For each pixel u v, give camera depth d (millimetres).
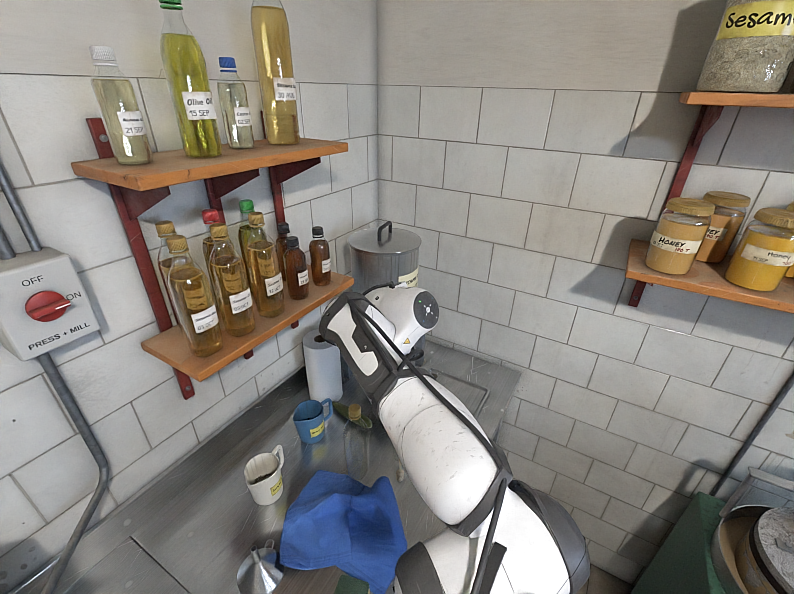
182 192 780
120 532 848
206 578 801
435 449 421
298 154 758
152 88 683
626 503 1426
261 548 855
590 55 929
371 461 1060
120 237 702
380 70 1208
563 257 1166
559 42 949
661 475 1305
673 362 1130
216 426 1028
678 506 1322
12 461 650
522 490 443
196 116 617
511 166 1130
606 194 1036
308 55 963
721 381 1086
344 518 905
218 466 1035
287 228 962
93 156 635
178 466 937
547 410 1430
